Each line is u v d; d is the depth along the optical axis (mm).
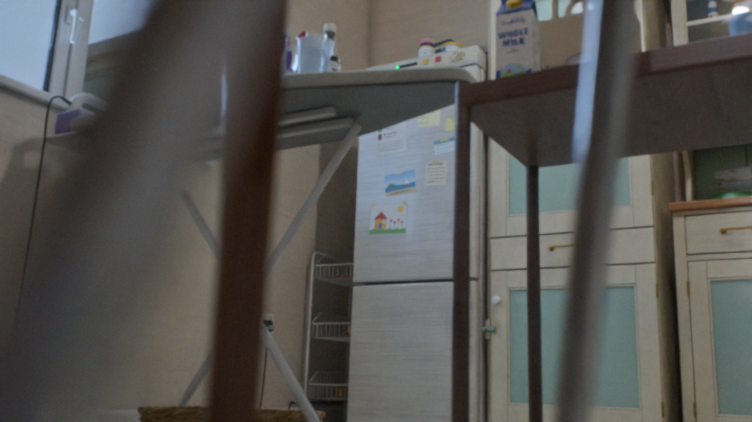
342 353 3578
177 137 88
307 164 3443
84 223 82
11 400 76
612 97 339
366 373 2927
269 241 411
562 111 1346
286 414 1593
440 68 1606
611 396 2516
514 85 1293
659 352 2464
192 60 90
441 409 2742
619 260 2588
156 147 86
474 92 1329
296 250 3313
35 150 2204
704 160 3044
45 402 76
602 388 2535
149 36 89
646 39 2734
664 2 3297
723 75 1175
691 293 2555
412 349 2850
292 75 1666
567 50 1510
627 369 2508
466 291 1263
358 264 3051
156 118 86
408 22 3960
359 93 1677
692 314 2539
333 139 1995
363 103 1735
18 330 78
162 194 86
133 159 85
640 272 2545
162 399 2562
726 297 2505
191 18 90
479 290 2830
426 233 2925
